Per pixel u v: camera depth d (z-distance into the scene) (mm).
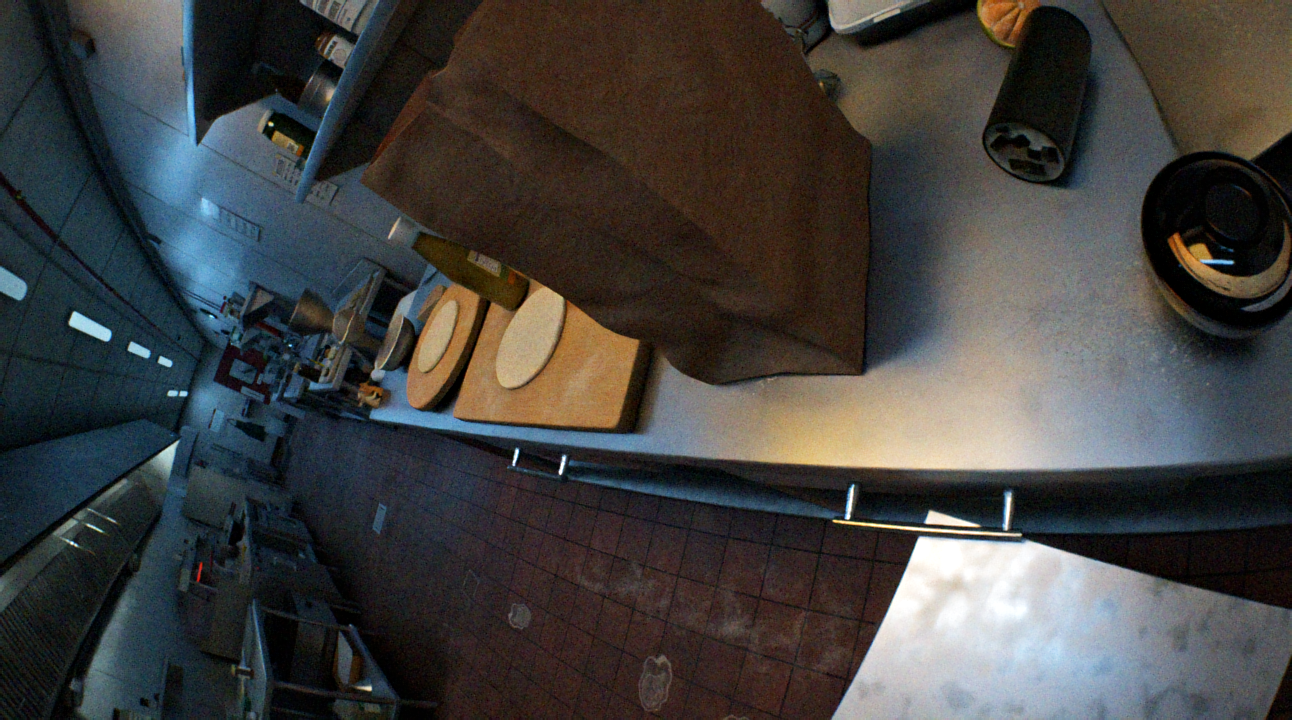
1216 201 154
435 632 2376
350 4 658
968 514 838
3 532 697
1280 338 147
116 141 1536
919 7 447
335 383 2163
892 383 367
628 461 691
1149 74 245
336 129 977
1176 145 231
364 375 4630
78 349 2444
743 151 295
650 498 1731
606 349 609
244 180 1756
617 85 231
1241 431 160
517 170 281
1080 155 299
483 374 835
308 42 726
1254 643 138
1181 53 205
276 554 3445
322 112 954
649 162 239
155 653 1987
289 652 2434
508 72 187
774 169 319
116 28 843
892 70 483
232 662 2521
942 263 370
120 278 2974
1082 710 230
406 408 1153
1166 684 186
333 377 2210
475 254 776
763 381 458
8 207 1011
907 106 451
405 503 3289
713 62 287
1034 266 309
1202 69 186
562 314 706
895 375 367
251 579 2780
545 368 694
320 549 4394
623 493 1833
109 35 865
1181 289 179
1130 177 261
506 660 1897
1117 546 711
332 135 968
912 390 352
